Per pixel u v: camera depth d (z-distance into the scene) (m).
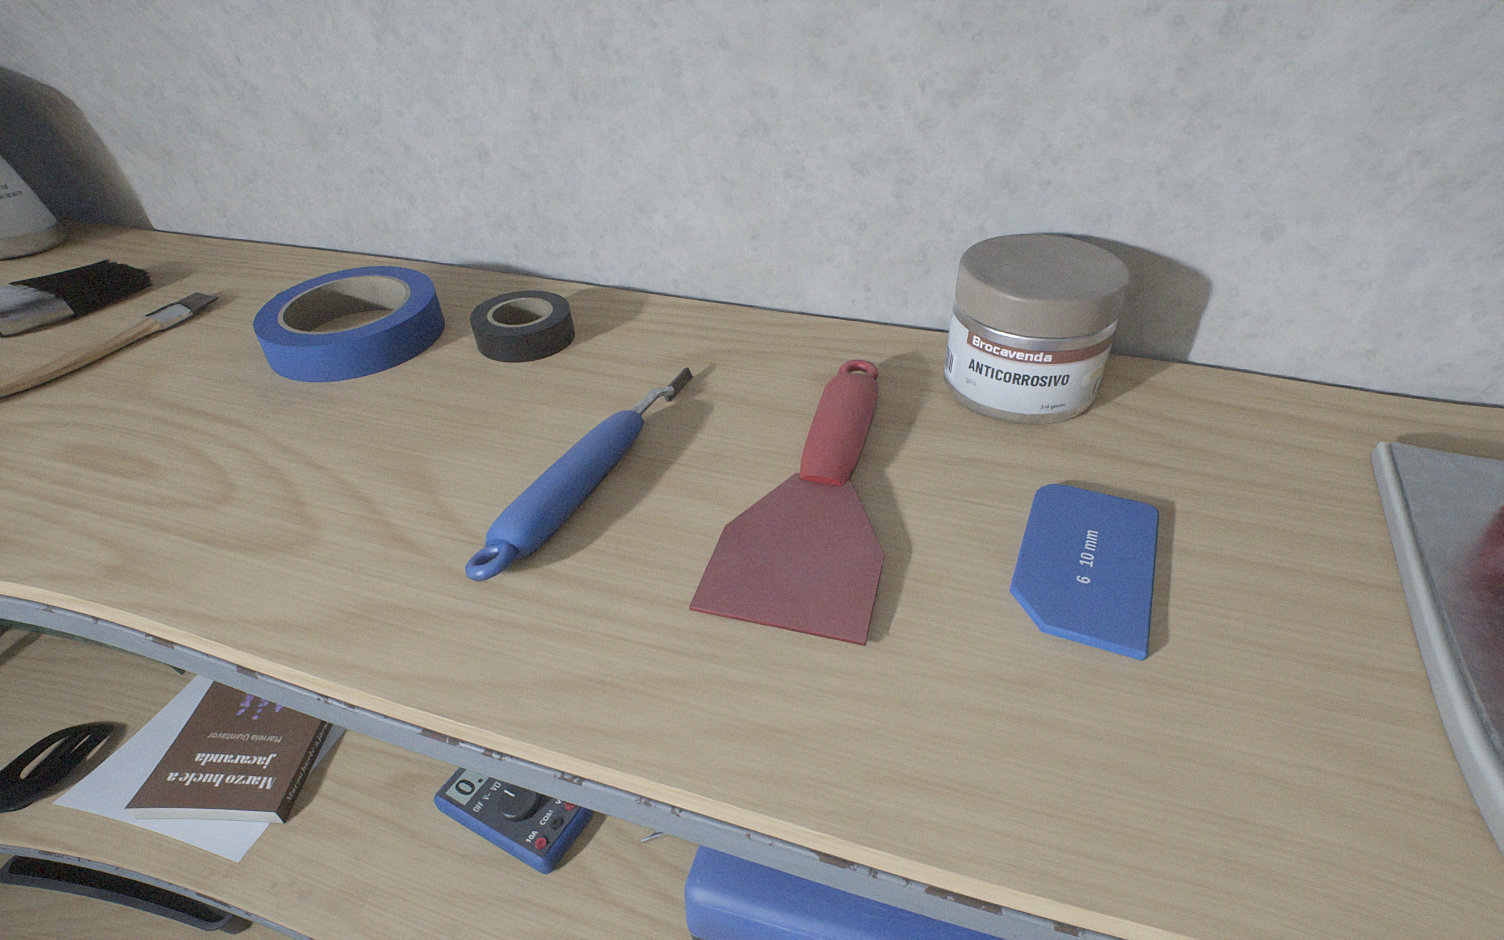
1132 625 0.319
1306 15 0.371
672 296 0.581
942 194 0.477
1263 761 0.276
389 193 0.606
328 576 0.358
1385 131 0.388
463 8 0.498
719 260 0.551
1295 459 0.407
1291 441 0.419
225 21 0.558
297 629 0.334
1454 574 0.322
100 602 0.348
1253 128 0.404
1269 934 0.232
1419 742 0.280
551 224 0.577
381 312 0.557
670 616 0.335
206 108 0.610
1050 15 0.403
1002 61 0.424
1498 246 0.404
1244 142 0.409
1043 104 0.430
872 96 0.456
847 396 0.431
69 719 0.824
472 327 0.501
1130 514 0.370
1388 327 0.440
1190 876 0.246
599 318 0.544
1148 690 0.301
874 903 0.495
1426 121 0.382
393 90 0.550
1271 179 0.416
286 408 0.466
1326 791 0.266
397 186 0.599
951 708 0.297
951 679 0.307
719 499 0.393
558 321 0.501
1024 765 0.279
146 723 0.816
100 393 0.485
